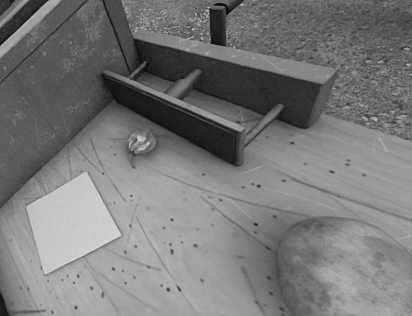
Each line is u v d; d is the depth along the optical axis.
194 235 0.294
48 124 0.430
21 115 0.394
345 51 0.680
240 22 0.910
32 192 0.457
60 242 0.370
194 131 0.319
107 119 0.461
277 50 0.780
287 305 0.209
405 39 0.626
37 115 0.409
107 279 0.315
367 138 0.263
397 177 0.237
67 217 0.389
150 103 0.358
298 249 0.209
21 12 0.517
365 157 0.256
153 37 0.400
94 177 0.407
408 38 0.624
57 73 0.388
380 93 0.592
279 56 0.766
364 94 0.607
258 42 0.829
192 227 0.299
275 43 0.796
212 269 0.268
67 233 0.374
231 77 0.322
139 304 0.284
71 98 0.426
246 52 0.301
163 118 0.361
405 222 0.220
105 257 0.330
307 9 0.805
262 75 0.284
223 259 0.268
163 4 1.198
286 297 0.208
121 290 0.301
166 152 0.367
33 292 0.354
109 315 0.293
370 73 0.623
